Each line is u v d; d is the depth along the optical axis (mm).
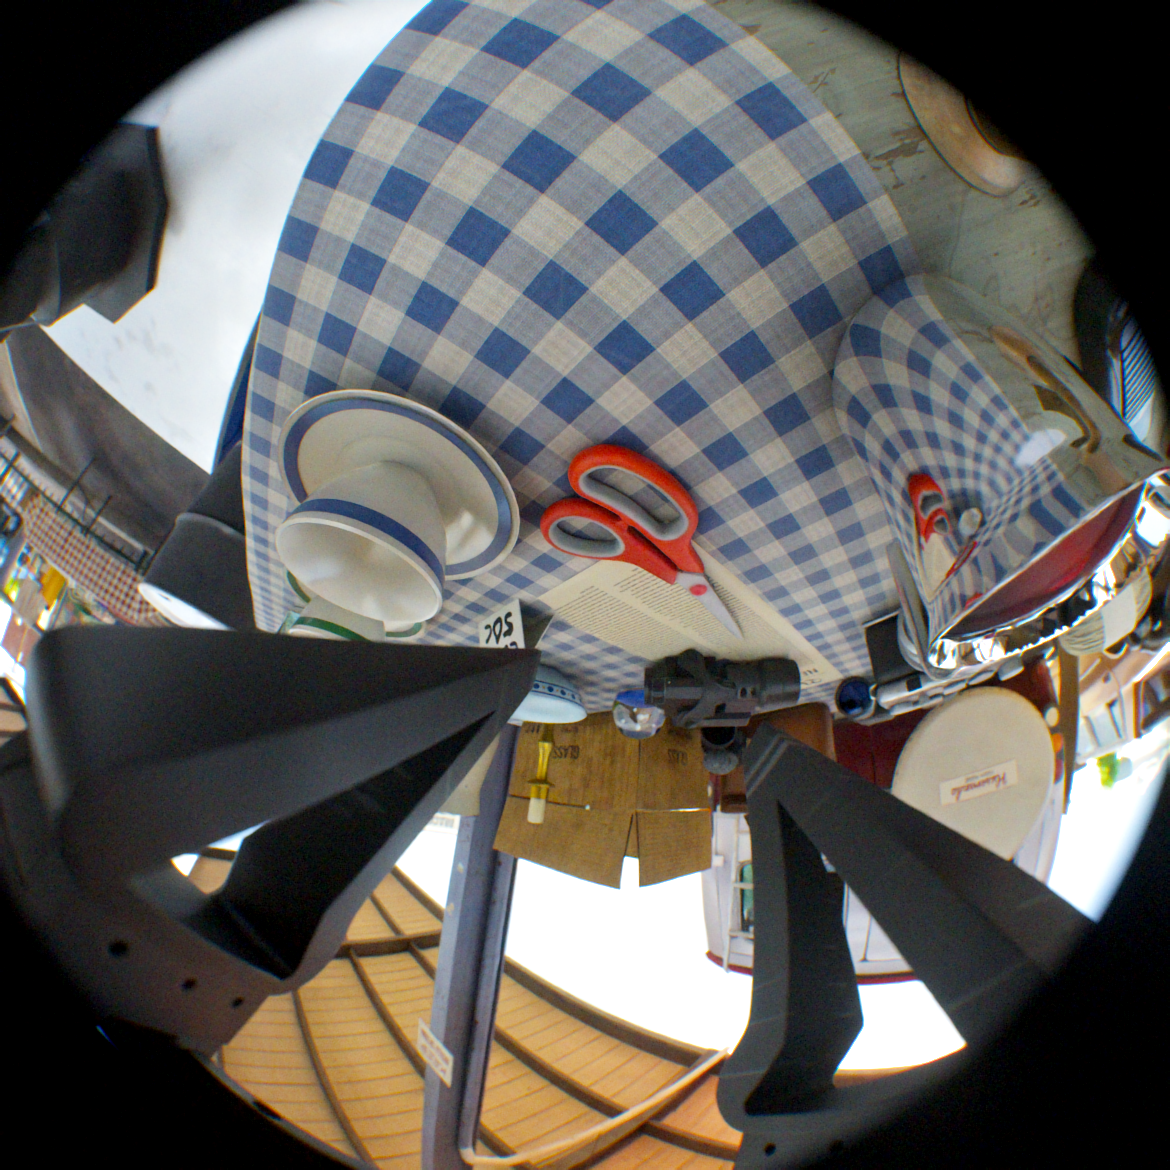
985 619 74
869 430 83
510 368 126
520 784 623
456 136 52
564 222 78
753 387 116
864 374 79
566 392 133
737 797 461
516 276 95
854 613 236
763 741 63
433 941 4532
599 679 421
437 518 161
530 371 127
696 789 538
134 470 1202
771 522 175
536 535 212
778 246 70
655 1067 1569
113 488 1343
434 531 155
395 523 135
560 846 472
